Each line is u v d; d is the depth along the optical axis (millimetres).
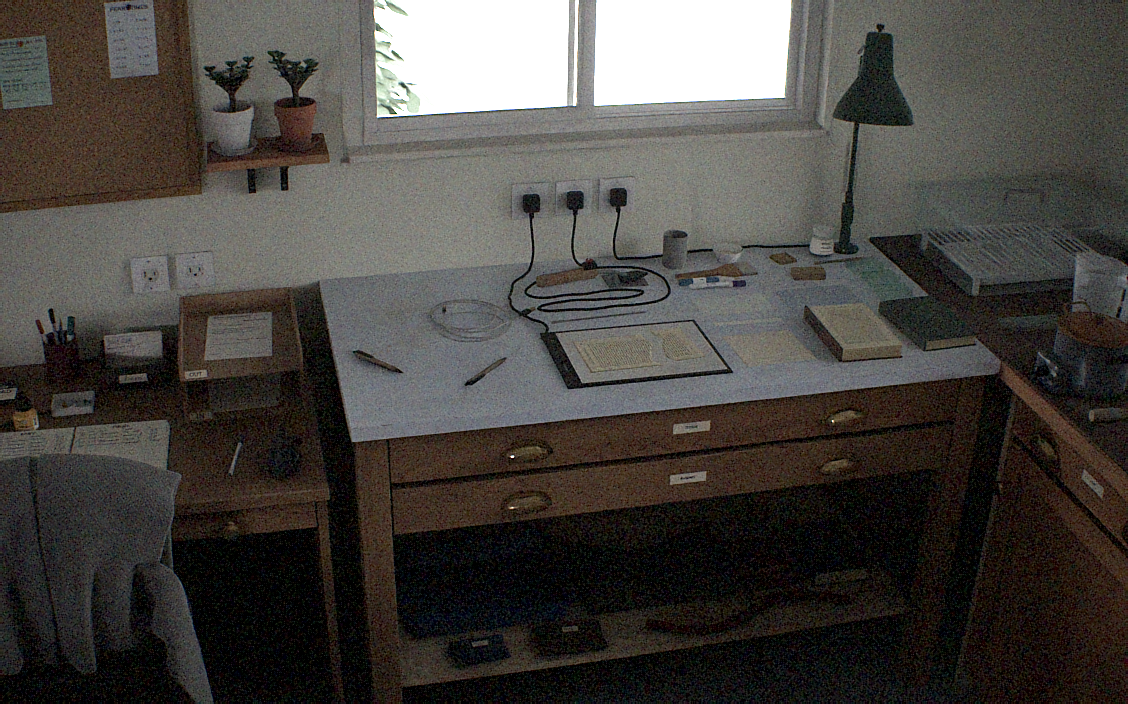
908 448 2868
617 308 2974
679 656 3315
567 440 2657
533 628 3062
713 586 3180
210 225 2969
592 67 3073
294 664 3167
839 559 3274
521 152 3066
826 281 3125
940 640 3368
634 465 2720
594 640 3010
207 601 3384
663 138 3109
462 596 3183
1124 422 2562
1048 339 2882
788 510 3533
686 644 3057
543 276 3051
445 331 2861
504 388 2646
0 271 2894
